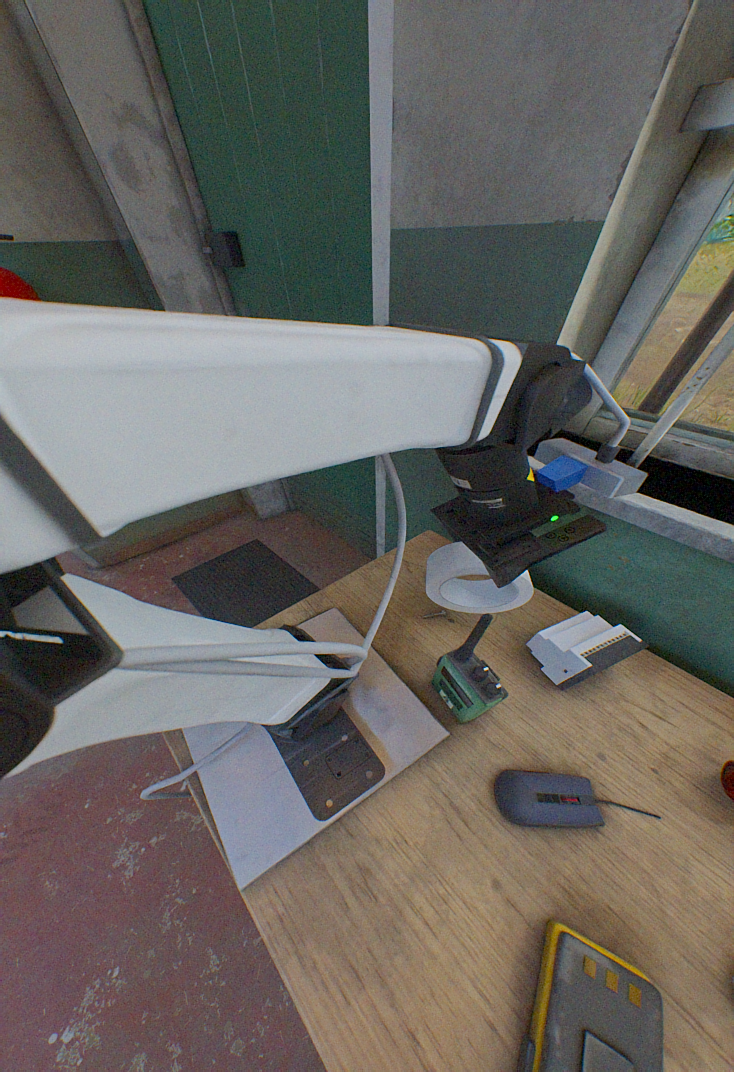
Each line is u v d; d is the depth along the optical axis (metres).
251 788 0.315
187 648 0.104
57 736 0.102
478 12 0.238
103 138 0.698
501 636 0.440
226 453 0.090
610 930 0.253
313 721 0.264
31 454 0.056
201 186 0.810
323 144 0.548
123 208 0.775
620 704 0.374
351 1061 0.215
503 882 0.273
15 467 0.056
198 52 0.606
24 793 0.872
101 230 0.863
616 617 0.477
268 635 0.245
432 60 0.269
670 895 0.266
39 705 0.075
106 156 0.715
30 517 0.063
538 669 0.406
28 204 0.773
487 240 0.316
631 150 0.228
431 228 0.343
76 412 0.061
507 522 0.292
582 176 0.250
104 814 0.837
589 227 0.263
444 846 0.290
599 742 0.347
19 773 0.905
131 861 0.772
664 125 0.229
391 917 0.260
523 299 0.324
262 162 0.652
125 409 0.067
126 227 0.817
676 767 0.329
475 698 0.288
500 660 0.415
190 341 0.071
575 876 0.275
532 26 0.226
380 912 0.262
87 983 0.646
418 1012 0.228
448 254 0.347
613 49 0.210
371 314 0.684
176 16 0.594
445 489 0.570
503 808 0.302
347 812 0.308
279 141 0.599
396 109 0.305
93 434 0.065
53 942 0.684
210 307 0.994
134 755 0.932
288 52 0.503
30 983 0.647
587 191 0.253
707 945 0.247
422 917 0.260
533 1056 0.207
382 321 0.456
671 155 0.253
